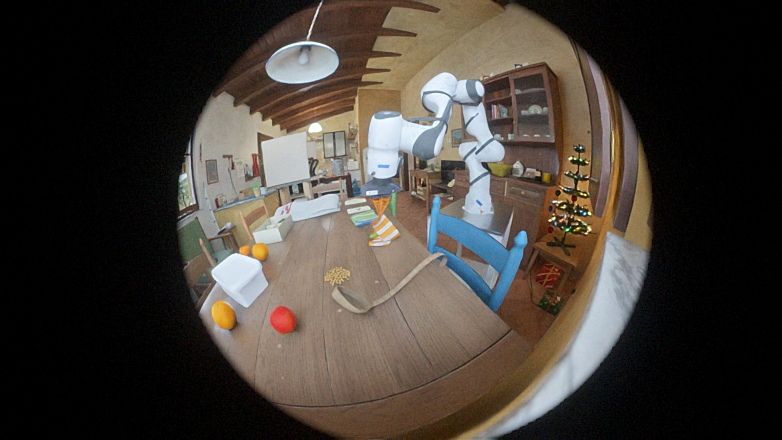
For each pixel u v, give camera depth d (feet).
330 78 7.730
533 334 2.336
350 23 3.297
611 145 0.396
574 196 2.498
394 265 1.545
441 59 7.161
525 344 0.622
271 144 6.821
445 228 1.782
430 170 10.357
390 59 7.694
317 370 0.507
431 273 1.414
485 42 4.091
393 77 10.625
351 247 1.876
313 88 8.626
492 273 2.209
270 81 4.433
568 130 3.085
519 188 4.244
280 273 1.286
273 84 4.749
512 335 0.714
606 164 0.479
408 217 9.801
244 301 0.729
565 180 3.717
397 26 4.239
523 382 0.528
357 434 0.187
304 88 7.256
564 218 2.744
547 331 2.138
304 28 2.326
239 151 5.580
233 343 0.366
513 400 0.337
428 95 1.456
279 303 0.919
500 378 0.466
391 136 1.185
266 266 1.350
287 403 0.217
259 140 8.033
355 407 0.346
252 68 2.400
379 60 7.659
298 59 1.194
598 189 0.582
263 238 1.809
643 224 0.238
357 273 1.418
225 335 0.371
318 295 1.101
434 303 1.079
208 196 3.107
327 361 0.584
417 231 7.924
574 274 3.568
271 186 7.657
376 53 6.502
